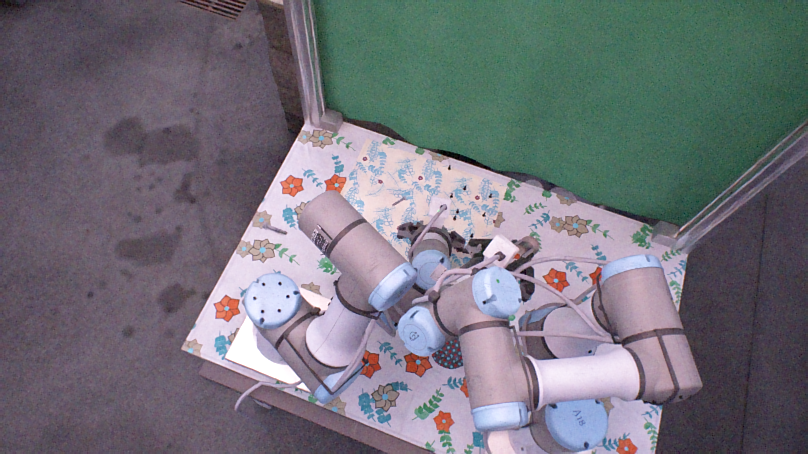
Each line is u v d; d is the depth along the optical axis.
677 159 1.064
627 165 1.127
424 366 1.105
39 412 1.801
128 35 2.466
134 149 2.223
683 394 0.671
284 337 0.904
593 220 1.252
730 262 2.098
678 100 0.945
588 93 1.016
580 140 1.133
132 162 2.198
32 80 2.347
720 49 0.837
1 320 1.921
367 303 0.770
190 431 1.791
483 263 0.763
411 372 1.099
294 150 1.305
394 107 1.263
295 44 1.097
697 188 1.127
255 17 2.533
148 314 1.946
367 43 1.110
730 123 0.948
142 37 2.464
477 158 1.299
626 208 1.254
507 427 0.649
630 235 1.240
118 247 2.046
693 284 2.056
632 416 1.077
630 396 0.677
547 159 1.225
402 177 1.281
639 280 0.719
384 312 0.916
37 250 2.032
